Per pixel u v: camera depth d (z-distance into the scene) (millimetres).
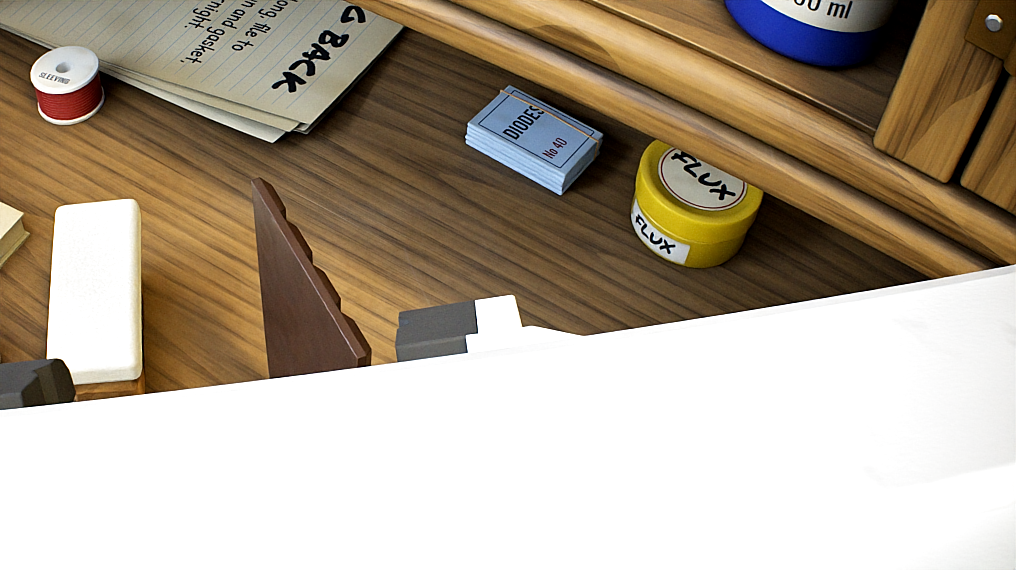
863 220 252
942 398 62
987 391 61
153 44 541
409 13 299
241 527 63
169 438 78
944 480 52
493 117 496
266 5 563
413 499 63
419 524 60
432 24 297
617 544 54
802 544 53
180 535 63
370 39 544
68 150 494
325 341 301
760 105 252
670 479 60
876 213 250
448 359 87
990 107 221
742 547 53
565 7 271
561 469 64
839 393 66
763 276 456
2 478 75
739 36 265
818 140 246
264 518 64
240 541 61
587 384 76
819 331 77
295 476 69
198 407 84
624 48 265
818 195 256
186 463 73
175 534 63
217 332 430
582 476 62
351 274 451
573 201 481
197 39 544
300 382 86
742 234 448
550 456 66
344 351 286
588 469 63
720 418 66
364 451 71
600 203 481
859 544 53
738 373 73
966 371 65
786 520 53
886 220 249
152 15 557
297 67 528
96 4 563
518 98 505
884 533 53
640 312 442
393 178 487
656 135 277
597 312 441
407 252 459
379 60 540
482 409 75
